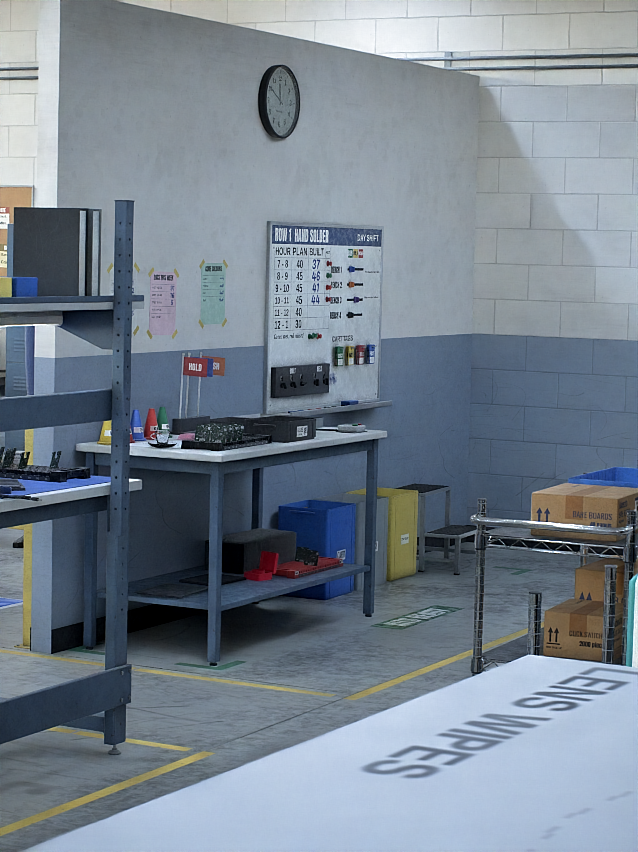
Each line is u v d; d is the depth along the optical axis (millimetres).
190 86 9445
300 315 10450
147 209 9195
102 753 7054
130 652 8820
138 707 7772
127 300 6785
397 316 11457
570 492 5957
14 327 13312
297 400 10475
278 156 10191
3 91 13787
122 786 6626
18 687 8068
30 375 9544
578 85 11952
